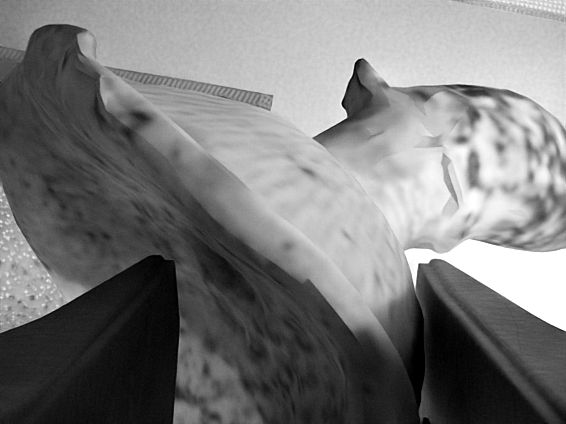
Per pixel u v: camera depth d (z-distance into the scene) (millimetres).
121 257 158
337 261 117
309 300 113
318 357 134
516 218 147
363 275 119
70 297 166
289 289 114
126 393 114
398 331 121
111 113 116
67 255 160
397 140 144
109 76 119
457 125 144
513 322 110
